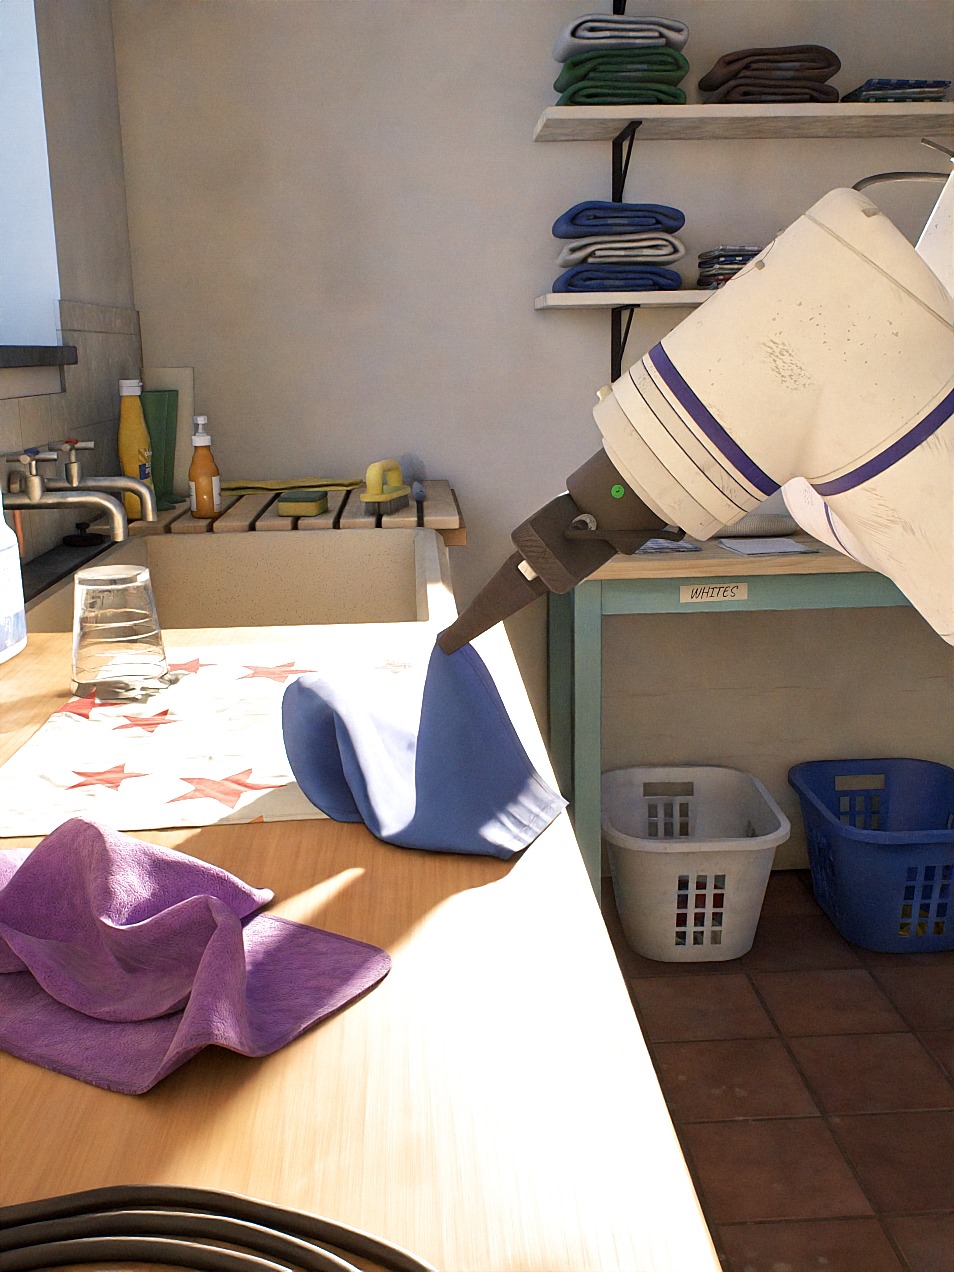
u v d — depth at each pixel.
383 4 2.411
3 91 1.907
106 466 2.205
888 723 2.790
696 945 2.416
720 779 2.720
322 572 2.000
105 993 0.517
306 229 2.495
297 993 0.524
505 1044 0.486
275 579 1.999
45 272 1.968
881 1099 1.979
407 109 2.455
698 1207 0.394
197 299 2.515
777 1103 1.975
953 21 2.469
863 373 0.601
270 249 2.500
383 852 0.675
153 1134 0.435
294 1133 0.434
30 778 0.803
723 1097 1.993
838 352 0.598
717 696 2.756
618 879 2.448
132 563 1.869
